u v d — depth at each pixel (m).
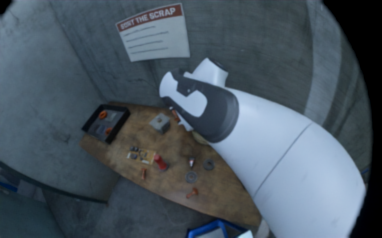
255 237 0.733
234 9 0.171
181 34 0.331
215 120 0.104
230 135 0.099
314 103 0.214
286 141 0.056
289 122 0.059
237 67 0.355
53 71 0.473
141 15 0.291
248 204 0.378
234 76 0.395
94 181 1.106
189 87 0.151
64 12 0.228
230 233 0.863
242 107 0.090
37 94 0.419
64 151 0.737
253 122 0.082
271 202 0.056
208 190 0.462
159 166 0.548
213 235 0.742
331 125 0.172
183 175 0.525
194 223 1.029
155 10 0.262
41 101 0.466
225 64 0.371
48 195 1.536
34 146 0.471
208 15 0.230
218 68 0.242
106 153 0.690
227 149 0.105
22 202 0.722
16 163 0.319
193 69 0.460
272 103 0.079
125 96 0.860
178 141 0.628
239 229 0.433
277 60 0.230
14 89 0.232
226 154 0.109
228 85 0.446
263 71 0.302
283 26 0.116
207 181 0.485
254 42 0.235
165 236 1.001
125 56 0.520
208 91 0.115
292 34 0.114
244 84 0.399
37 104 0.441
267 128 0.072
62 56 0.483
